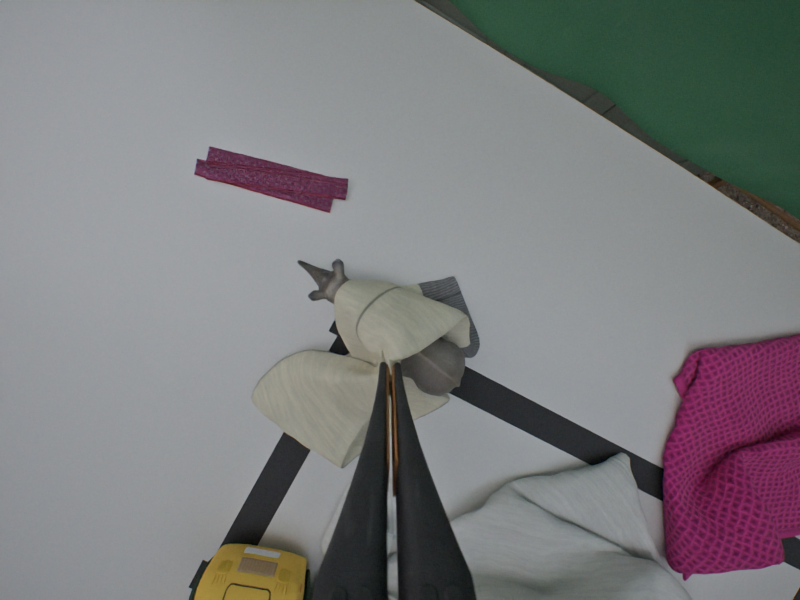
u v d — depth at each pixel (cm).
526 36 23.2
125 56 23.3
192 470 24.6
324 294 20.1
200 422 24.6
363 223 24.9
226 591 20.4
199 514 24.8
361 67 24.5
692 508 25.6
